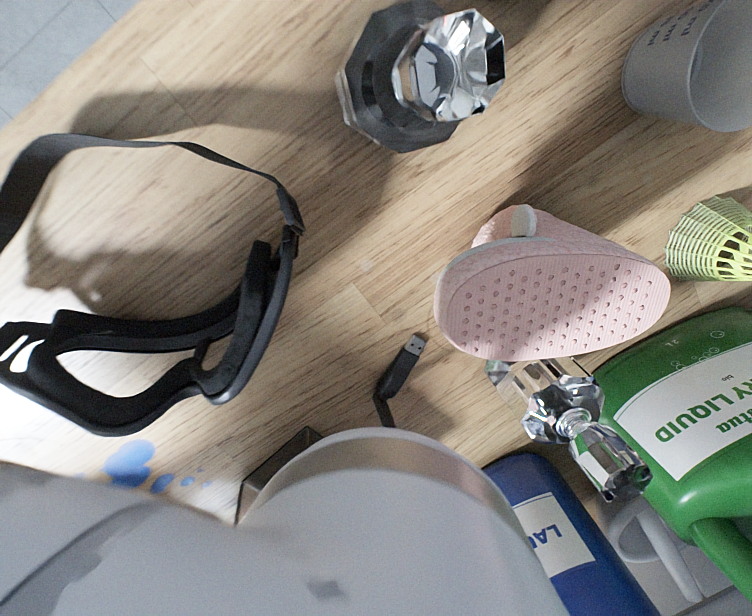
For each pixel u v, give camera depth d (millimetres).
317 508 72
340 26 221
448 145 255
